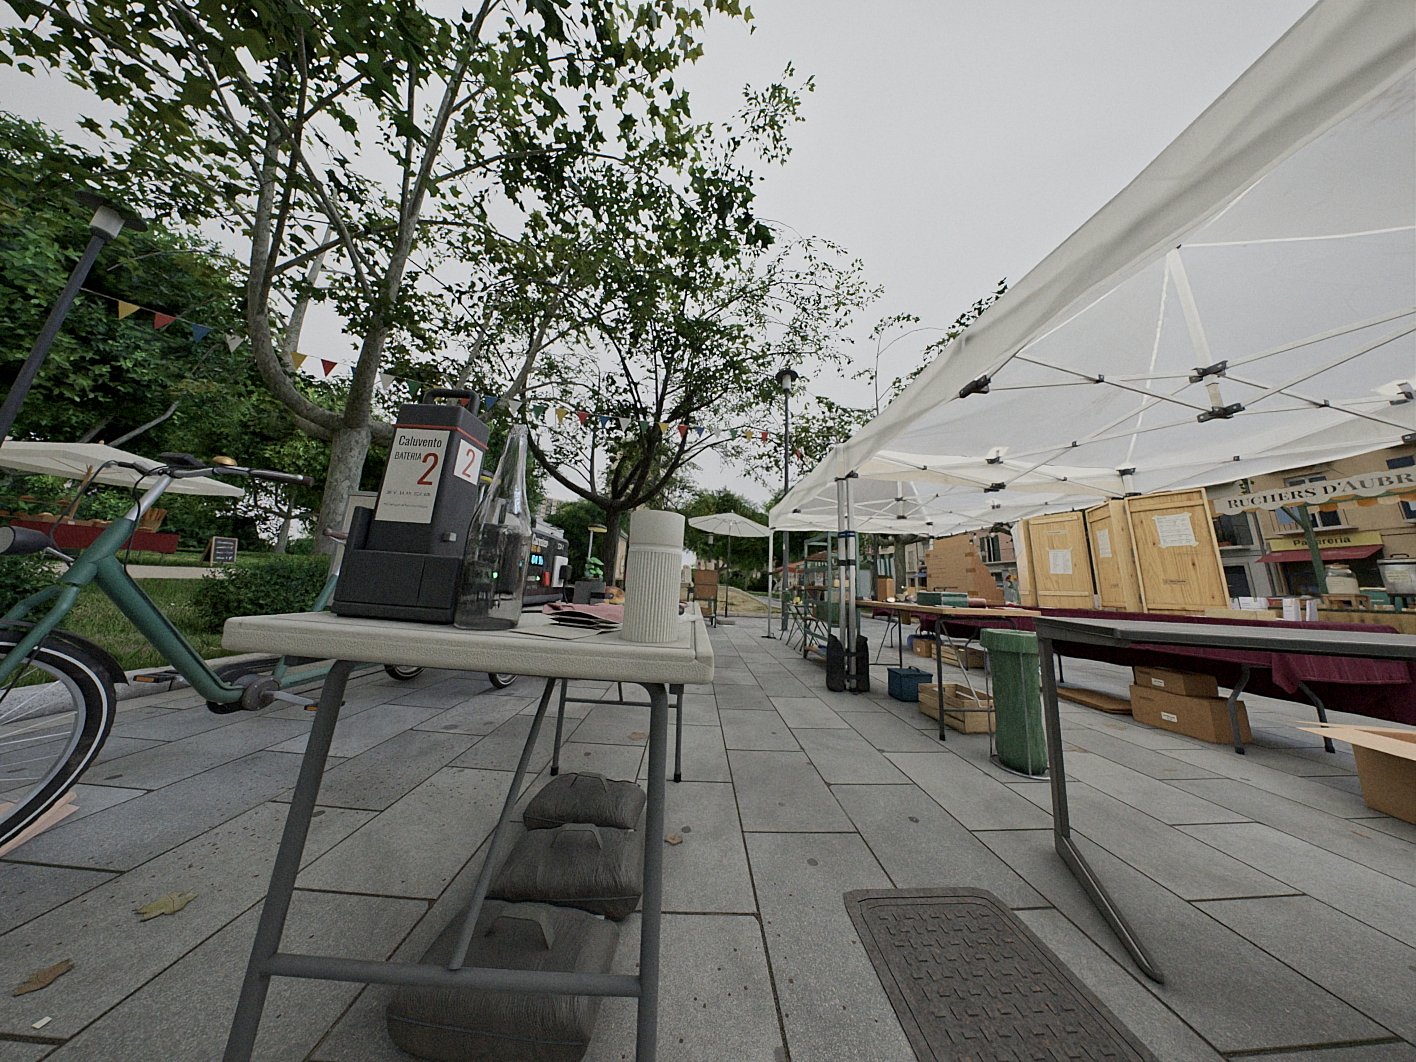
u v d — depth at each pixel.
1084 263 1.129
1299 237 1.642
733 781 1.405
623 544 7.534
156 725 1.424
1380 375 1.868
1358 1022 0.581
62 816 0.887
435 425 0.537
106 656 0.875
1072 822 1.175
